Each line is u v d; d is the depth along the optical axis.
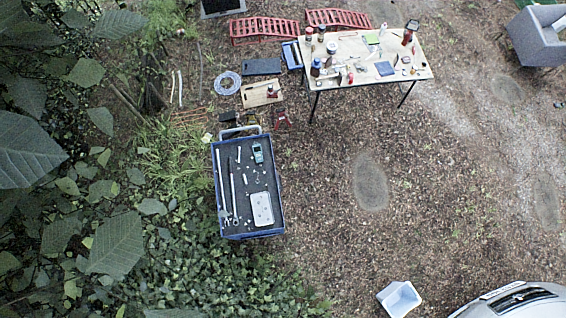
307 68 2.561
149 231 2.438
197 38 3.619
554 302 1.903
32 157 0.230
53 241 0.333
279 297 2.376
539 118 3.291
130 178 0.969
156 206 0.795
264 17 3.566
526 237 2.852
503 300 2.054
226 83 3.464
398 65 2.565
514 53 3.604
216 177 2.243
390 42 2.641
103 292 0.450
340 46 2.626
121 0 3.798
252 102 3.366
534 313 1.858
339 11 3.614
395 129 3.263
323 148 3.214
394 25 3.693
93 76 0.582
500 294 2.143
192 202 3.013
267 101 3.365
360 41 2.643
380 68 2.547
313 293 2.631
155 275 2.260
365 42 2.636
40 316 0.718
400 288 2.742
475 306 2.139
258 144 2.277
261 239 2.963
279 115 3.108
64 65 0.838
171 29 3.606
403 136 3.239
